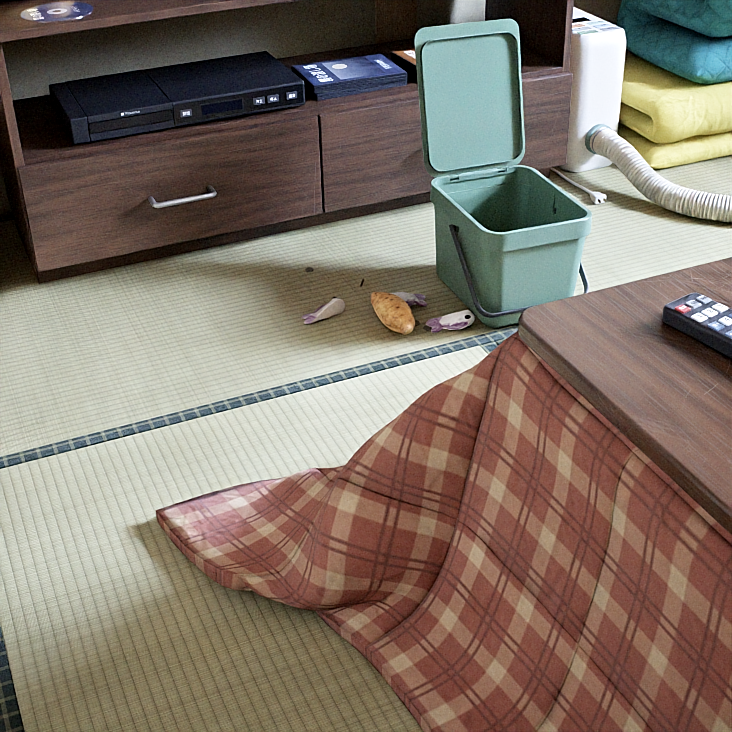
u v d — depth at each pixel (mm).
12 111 1865
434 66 1919
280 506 1465
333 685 1261
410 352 1850
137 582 1407
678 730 984
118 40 2257
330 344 1876
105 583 1406
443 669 1245
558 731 1129
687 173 2445
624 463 1005
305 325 1930
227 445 1645
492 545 1217
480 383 1197
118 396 1759
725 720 925
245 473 1589
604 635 1069
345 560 1287
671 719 991
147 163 1988
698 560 920
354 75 2156
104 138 1963
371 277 2071
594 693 1089
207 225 2096
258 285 2054
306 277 2076
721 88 2445
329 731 1207
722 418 993
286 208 2146
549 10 2259
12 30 1788
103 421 1703
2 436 1675
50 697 1253
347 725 1213
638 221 2247
